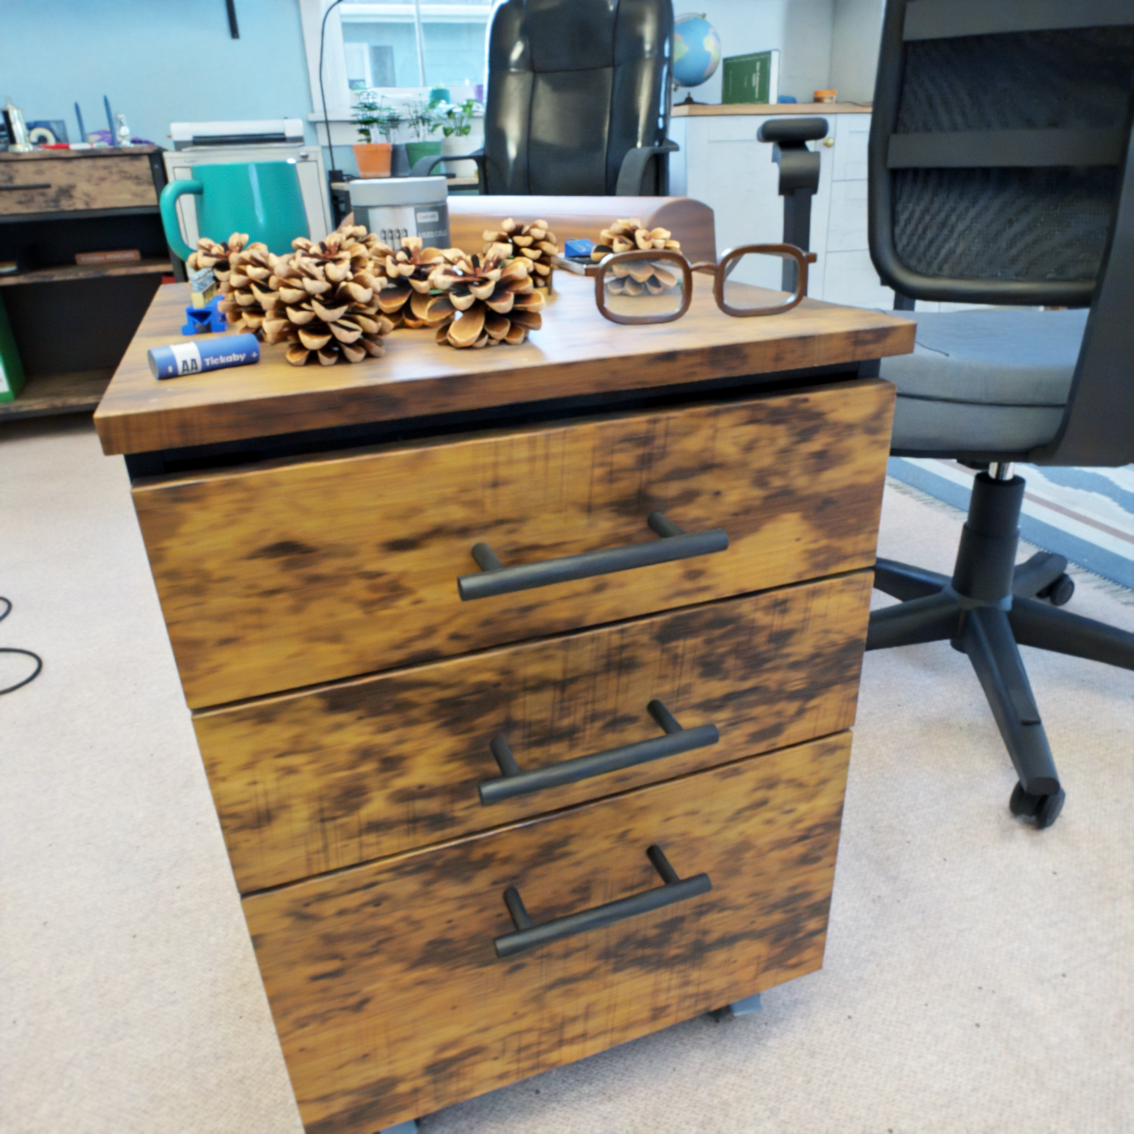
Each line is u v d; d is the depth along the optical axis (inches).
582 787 20.59
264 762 17.42
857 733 43.15
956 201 31.20
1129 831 36.27
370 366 16.31
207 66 101.50
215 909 34.28
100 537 69.97
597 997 23.77
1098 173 29.40
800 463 19.10
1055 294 30.26
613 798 21.13
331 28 107.33
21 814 39.75
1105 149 28.06
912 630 44.24
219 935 33.10
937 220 31.64
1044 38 27.77
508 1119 26.33
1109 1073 26.81
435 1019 21.95
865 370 19.64
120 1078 27.87
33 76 96.20
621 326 19.12
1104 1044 27.70
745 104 112.73
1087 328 29.01
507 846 20.50
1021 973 30.27
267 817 17.95
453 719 18.58
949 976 30.30
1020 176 30.14
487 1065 23.33
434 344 18.02
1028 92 28.88
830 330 17.95
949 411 33.54
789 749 22.59
